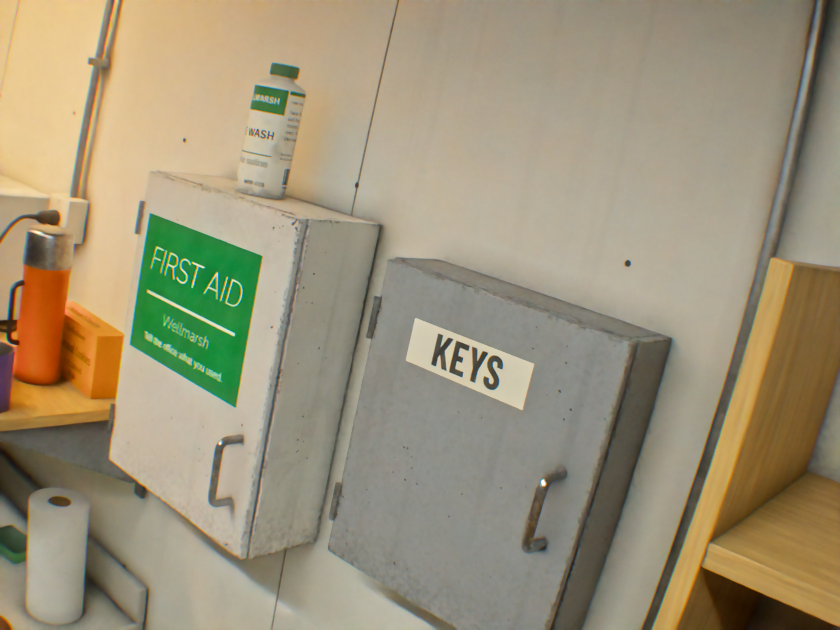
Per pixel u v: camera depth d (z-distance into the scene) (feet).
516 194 3.329
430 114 3.575
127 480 4.855
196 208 3.806
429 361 3.197
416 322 3.230
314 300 3.570
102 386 4.613
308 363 3.654
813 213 2.617
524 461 2.955
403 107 3.664
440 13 3.527
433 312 3.182
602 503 2.898
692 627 2.088
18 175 5.972
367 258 3.737
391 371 3.313
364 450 3.411
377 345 3.354
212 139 4.481
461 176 3.487
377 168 3.762
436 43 3.545
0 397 4.046
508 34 3.323
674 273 2.936
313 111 4.006
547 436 2.896
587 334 2.795
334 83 3.919
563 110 3.186
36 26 5.842
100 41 5.075
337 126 3.911
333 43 3.919
